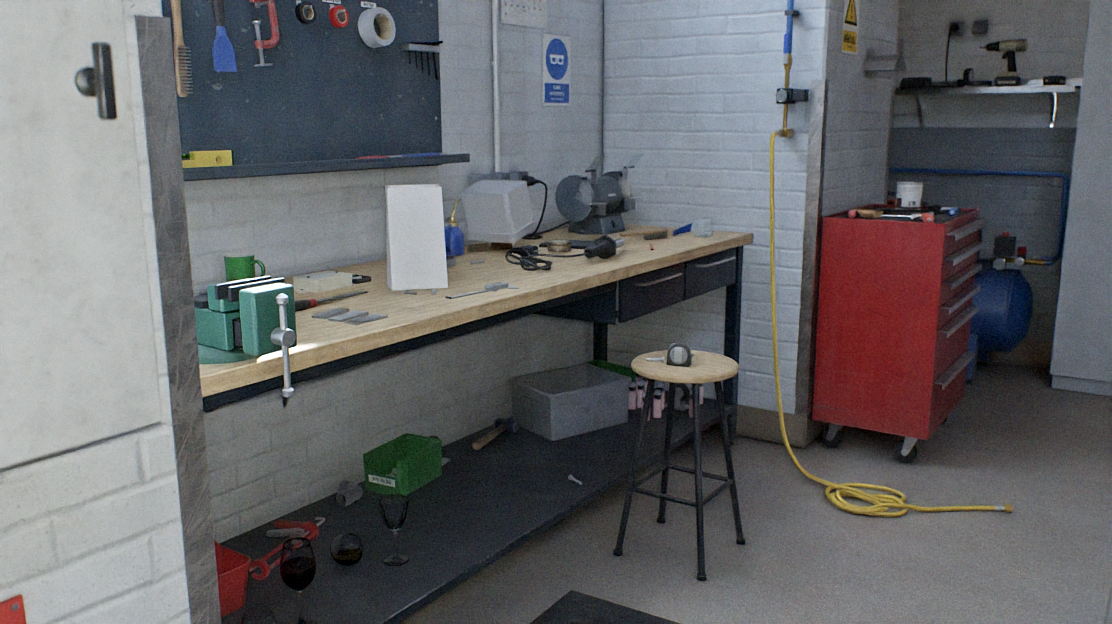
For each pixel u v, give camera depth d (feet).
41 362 3.261
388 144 10.011
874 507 10.663
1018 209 16.627
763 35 12.043
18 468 3.952
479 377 11.893
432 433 11.249
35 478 4.016
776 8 11.888
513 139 11.920
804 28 11.732
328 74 9.220
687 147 12.919
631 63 13.185
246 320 5.663
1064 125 16.001
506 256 9.513
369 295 8.109
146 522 4.486
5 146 3.083
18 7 3.067
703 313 13.219
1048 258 15.441
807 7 11.666
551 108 12.536
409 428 10.895
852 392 12.323
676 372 9.043
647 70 13.063
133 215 3.484
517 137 11.985
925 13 16.939
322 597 7.681
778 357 12.690
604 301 9.972
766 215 12.439
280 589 7.815
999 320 15.448
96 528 4.276
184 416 4.586
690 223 13.092
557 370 12.392
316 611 7.463
